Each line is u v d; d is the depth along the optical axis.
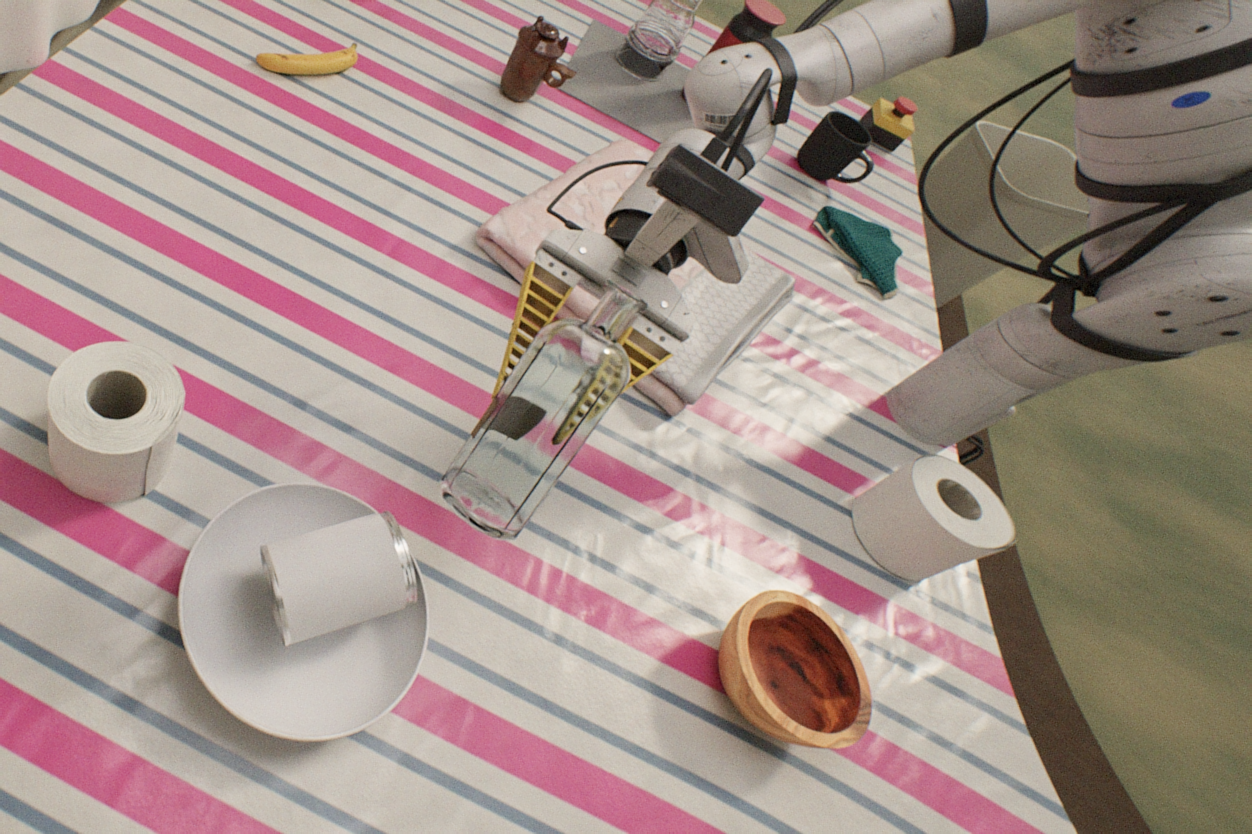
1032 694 1.905
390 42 1.271
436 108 1.200
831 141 1.312
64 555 0.682
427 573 0.759
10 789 0.572
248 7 1.226
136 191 0.946
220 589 0.682
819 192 1.352
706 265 0.665
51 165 0.935
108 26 1.112
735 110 0.701
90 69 1.050
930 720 0.807
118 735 0.612
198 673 0.607
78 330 0.815
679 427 0.951
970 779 0.782
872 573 0.898
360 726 0.615
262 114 1.088
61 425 0.649
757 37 1.271
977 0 0.642
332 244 0.979
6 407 0.746
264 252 0.942
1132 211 0.834
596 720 0.717
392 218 1.034
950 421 1.010
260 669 0.656
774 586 0.853
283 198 1.004
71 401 0.664
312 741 0.647
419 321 0.942
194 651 0.628
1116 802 1.808
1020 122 0.828
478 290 0.998
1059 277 0.892
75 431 0.649
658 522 0.863
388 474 0.810
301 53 1.192
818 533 0.912
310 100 1.133
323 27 1.247
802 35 0.697
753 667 0.775
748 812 0.702
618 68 1.406
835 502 0.947
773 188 1.318
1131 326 0.856
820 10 0.775
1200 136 0.731
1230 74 0.708
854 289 1.213
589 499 0.857
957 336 2.693
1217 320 0.833
